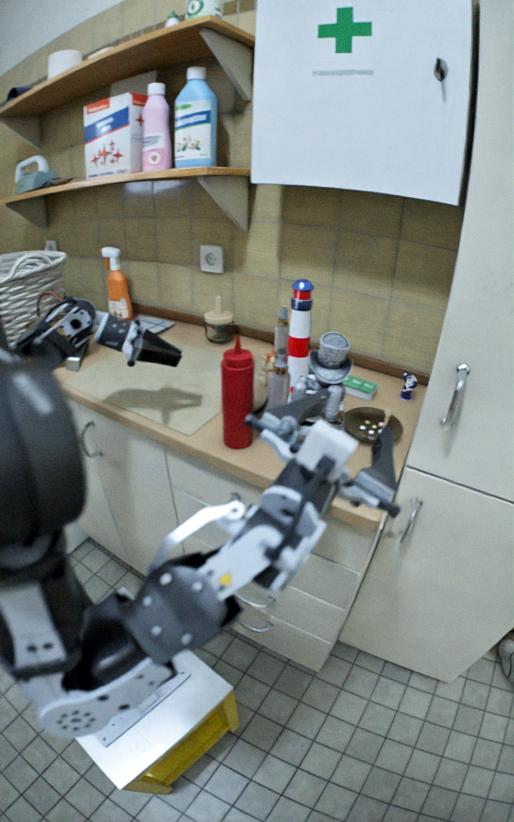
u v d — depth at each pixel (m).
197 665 0.696
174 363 0.693
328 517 0.638
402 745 0.856
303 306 0.754
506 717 0.874
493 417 0.537
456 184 0.536
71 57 0.727
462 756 0.793
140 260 1.197
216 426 0.749
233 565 0.271
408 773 0.776
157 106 0.727
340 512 0.589
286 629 0.936
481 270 0.448
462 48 0.393
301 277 0.957
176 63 0.760
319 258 0.906
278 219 0.904
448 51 0.407
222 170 0.741
